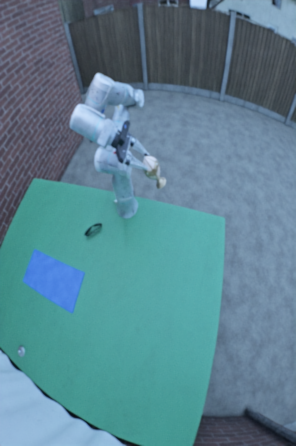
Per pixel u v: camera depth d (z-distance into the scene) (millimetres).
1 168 1440
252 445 533
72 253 1108
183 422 617
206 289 930
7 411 379
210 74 3015
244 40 2141
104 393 722
